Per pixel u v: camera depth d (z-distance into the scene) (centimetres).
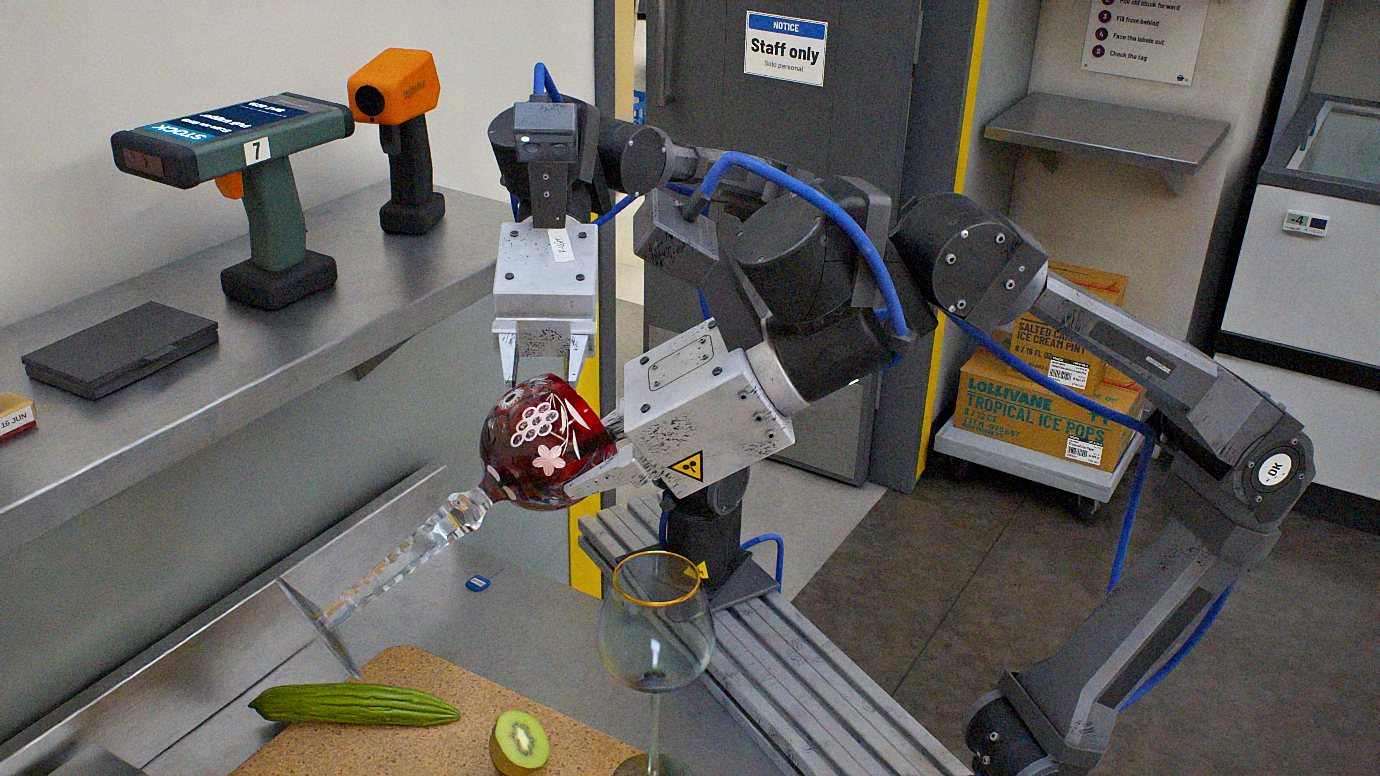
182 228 106.4
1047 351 304.4
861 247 66.4
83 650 109.3
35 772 103.4
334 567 128.9
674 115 304.7
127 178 100.6
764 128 293.4
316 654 127.4
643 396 73.1
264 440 121.1
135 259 103.2
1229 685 260.4
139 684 110.5
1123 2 297.4
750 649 123.5
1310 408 300.8
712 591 129.8
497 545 161.6
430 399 141.6
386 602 134.9
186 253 107.4
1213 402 78.9
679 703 122.4
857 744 112.6
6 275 93.9
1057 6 305.7
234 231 111.2
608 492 181.8
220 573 120.8
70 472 77.3
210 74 104.7
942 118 275.7
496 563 141.5
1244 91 291.8
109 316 96.6
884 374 309.7
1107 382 310.7
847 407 312.7
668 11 294.1
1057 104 306.2
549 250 88.9
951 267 68.6
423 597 135.8
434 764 114.0
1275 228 288.7
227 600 118.8
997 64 290.0
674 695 123.4
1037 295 71.3
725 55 291.0
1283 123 329.8
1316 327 292.7
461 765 114.0
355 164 121.8
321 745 115.8
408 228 112.1
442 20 126.9
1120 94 306.3
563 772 113.6
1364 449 298.2
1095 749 89.7
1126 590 89.9
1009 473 310.6
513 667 126.4
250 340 93.6
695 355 73.3
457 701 121.2
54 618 105.8
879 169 282.5
